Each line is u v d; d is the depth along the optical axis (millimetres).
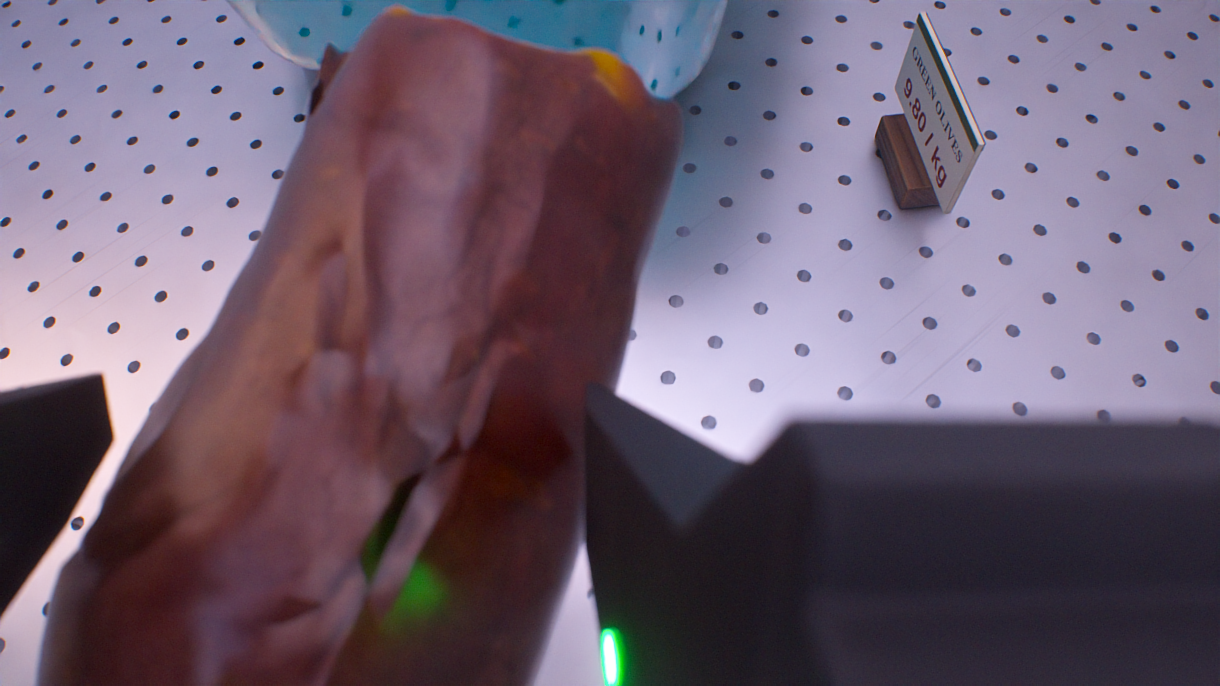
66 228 395
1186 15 429
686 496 64
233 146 412
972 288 360
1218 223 371
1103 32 424
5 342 368
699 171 391
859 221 376
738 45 426
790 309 358
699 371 347
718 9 336
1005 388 338
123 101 431
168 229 391
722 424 336
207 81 433
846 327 353
